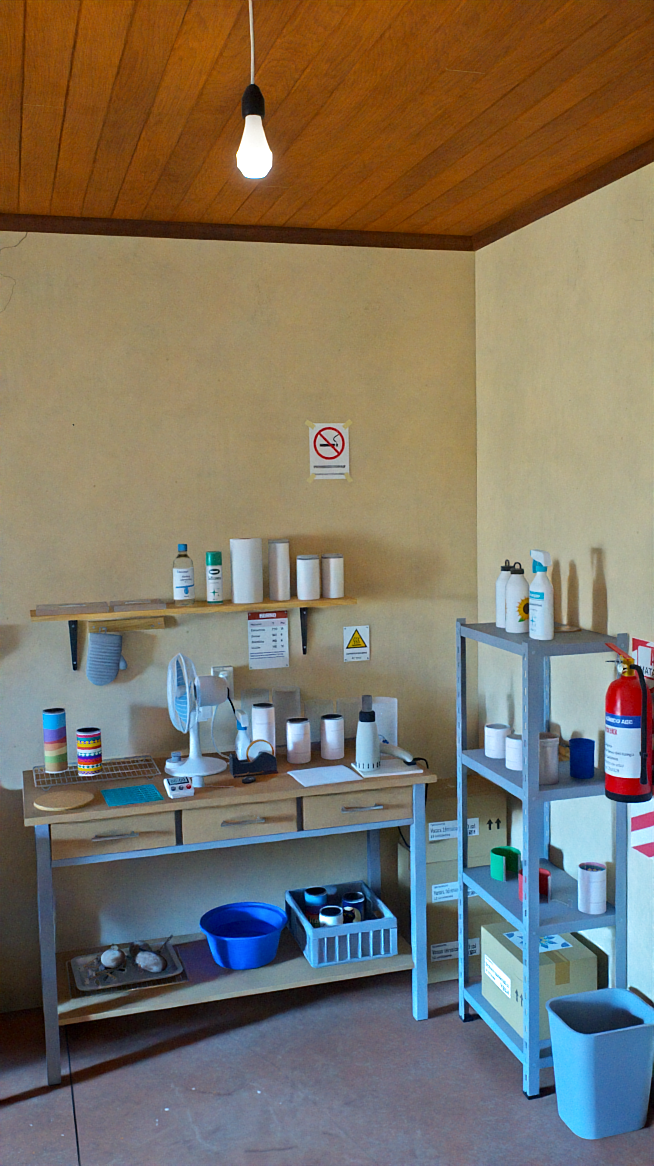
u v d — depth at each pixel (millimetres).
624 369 3012
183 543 3707
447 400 3941
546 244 3408
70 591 3610
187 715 3434
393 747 3525
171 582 3706
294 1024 3546
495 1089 3147
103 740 3686
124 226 3541
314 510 3832
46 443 3547
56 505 3573
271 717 3595
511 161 2977
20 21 2011
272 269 3713
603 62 2272
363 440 3862
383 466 3893
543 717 3558
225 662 3787
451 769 4077
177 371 3650
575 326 3259
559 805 3501
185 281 3631
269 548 3692
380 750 3508
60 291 3518
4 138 2688
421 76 2330
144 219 3547
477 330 3933
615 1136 2912
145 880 3772
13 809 3619
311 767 3573
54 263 3505
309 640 3869
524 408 3605
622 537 3063
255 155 1846
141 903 3775
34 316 3501
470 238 3889
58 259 3507
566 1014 3046
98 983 3345
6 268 3463
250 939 3459
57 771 3484
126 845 3215
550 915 3129
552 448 3432
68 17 1998
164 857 3784
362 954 3553
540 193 3323
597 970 3314
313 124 2631
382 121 2619
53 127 2613
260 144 1851
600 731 3230
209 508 3722
